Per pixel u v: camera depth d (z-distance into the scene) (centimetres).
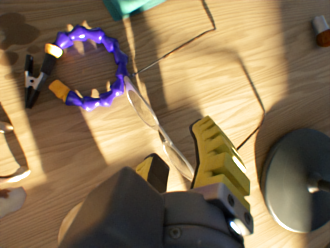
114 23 21.8
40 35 20.0
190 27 24.2
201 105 24.5
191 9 24.2
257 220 26.6
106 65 21.6
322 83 29.7
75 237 5.0
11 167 19.3
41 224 19.9
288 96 28.0
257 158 26.6
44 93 20.0
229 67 25.6
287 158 26.1
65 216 20.5
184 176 23.9
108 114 21.6
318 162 27.1
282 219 26.1
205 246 6.0
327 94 29.9
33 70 19.8
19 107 19.5
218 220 7.0
